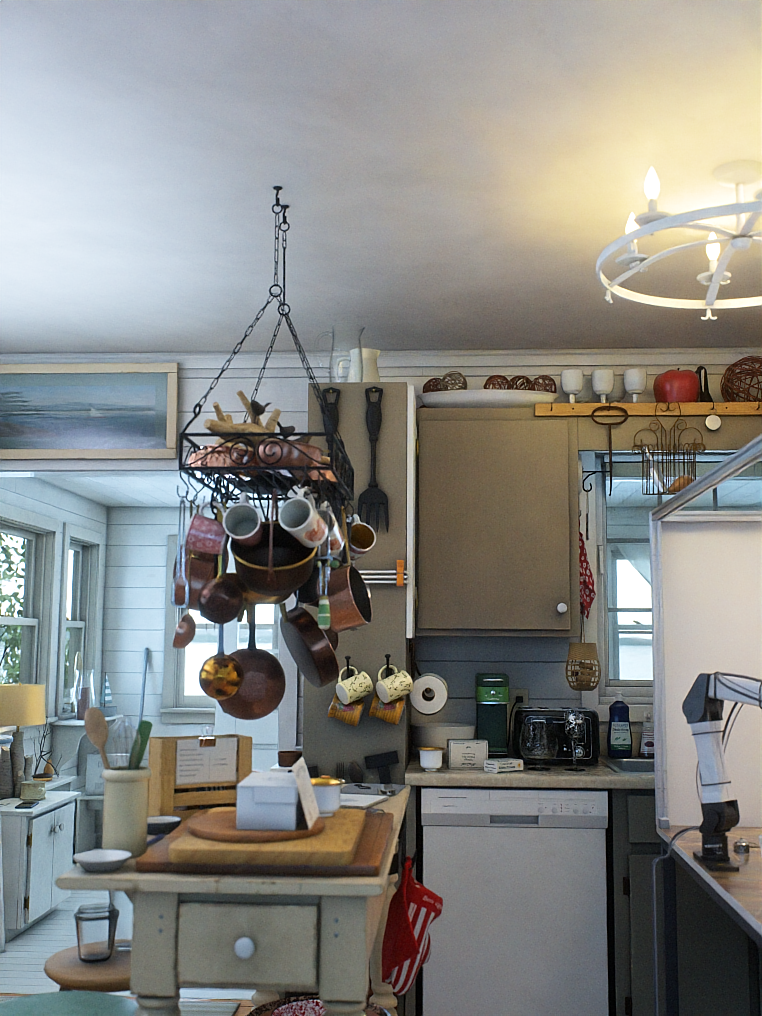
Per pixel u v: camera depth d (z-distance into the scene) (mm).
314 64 2185
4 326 4028
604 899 3464
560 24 2037
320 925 1980
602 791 3486
